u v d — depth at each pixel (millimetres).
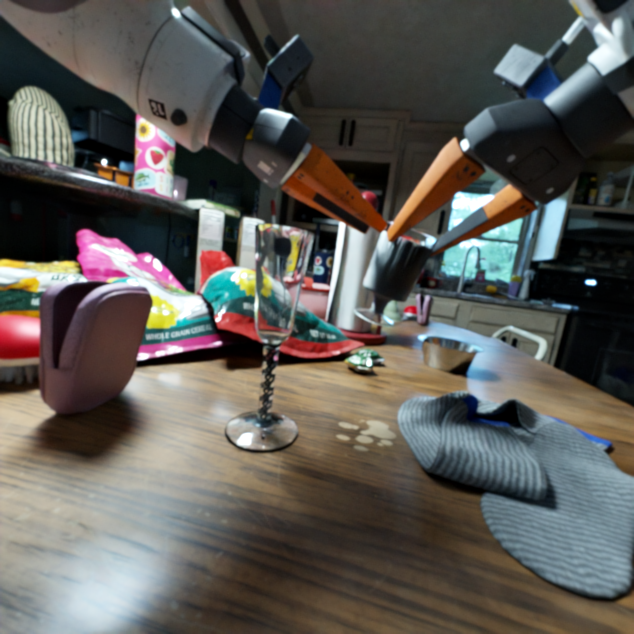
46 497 178
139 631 122
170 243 3092
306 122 2220
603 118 201
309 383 413
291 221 2354
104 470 205
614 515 223
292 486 214
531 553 180
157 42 220
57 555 147
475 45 1447
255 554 161
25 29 220
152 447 236
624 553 190
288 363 487
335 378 447
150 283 485
